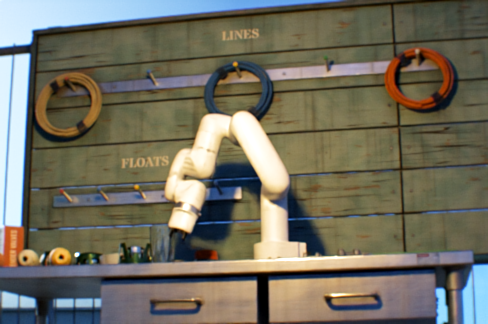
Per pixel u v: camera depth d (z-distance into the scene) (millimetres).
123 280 2588
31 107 3443
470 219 3031
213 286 2533
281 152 3215
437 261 2398
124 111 3371
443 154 3100
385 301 2429
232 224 3191
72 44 3480
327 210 3136
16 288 2882
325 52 3266
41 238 3322
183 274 2529
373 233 3086
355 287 2454
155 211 3259
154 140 3322
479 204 3035
